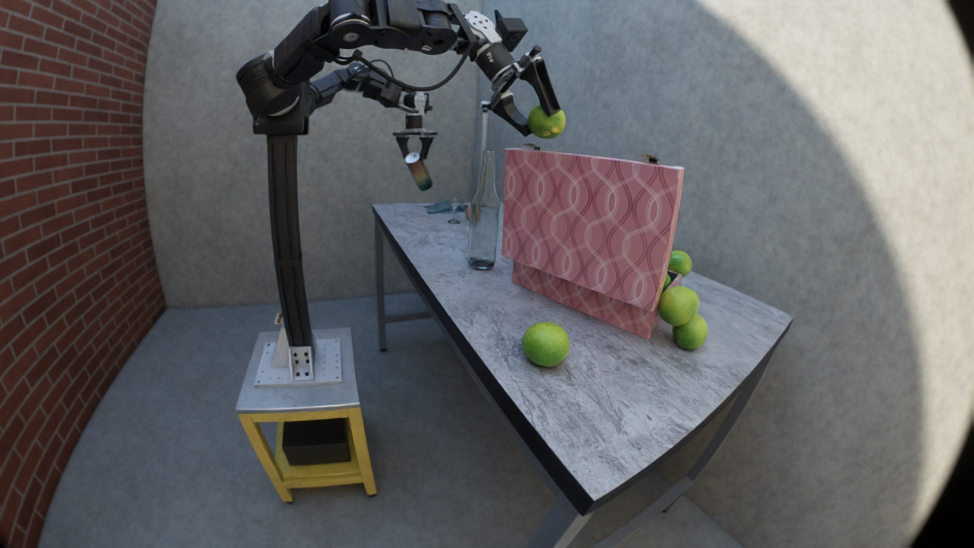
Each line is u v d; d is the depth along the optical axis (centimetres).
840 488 21.8
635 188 38.2
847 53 26.4
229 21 136.6
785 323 44.0
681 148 83.3
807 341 45.8
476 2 191.9
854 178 33.4
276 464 68.1
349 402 67.9
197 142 152.1
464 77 206.6
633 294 41.5
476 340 44.0
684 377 33.9
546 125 46.3
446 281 64.1
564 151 137.7
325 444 75.6
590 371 37.1
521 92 164.3
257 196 177.7
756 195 61.3
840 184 37.4
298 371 73.7
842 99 32.2
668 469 81.8
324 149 186.7
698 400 29.2
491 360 39.6
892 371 19.5
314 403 65.6
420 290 71.2
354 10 33.4
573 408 30.7
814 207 45.2
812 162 44.3
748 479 51.9
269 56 40.8
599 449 24.8
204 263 172.9
